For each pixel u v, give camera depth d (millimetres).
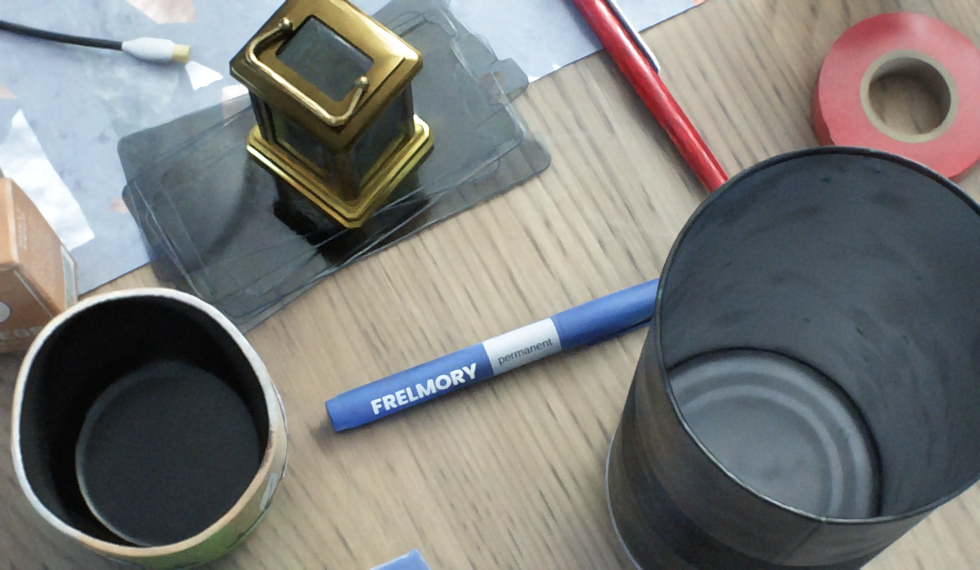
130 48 713
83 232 698
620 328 681
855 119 694
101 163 706
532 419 678
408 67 633
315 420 678
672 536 578
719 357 681
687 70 719
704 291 593
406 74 633
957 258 521
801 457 671
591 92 716
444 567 662
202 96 714
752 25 725
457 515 668
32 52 720
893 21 707
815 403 677
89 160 707
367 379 682
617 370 684
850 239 557
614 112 714
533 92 716
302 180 691
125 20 724
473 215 701
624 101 715
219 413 673
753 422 675
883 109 715
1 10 726
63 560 662
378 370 683
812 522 472
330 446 675
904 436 629
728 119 713
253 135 693
